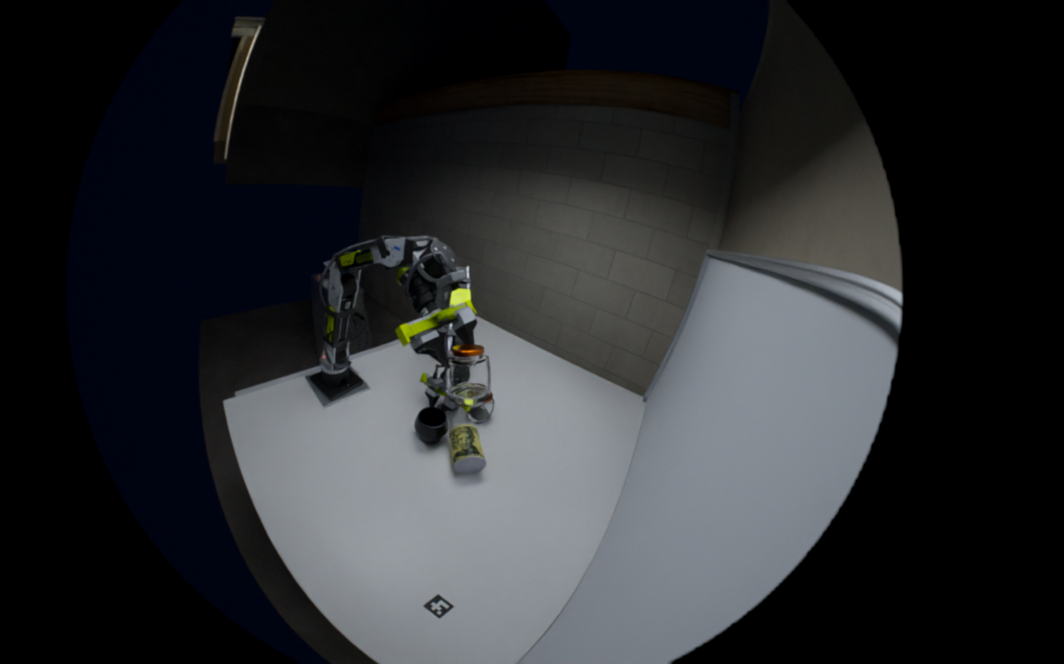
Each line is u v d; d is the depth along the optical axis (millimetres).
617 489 575
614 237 1526
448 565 354
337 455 552
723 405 293
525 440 746
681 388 576
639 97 1236
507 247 2032
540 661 105
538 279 1911
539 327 1964
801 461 74
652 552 208
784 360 172
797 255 315
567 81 1493
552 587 313
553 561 377
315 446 553
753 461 147
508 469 633
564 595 290
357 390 794
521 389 991
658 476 395
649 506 337
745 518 100
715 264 666
